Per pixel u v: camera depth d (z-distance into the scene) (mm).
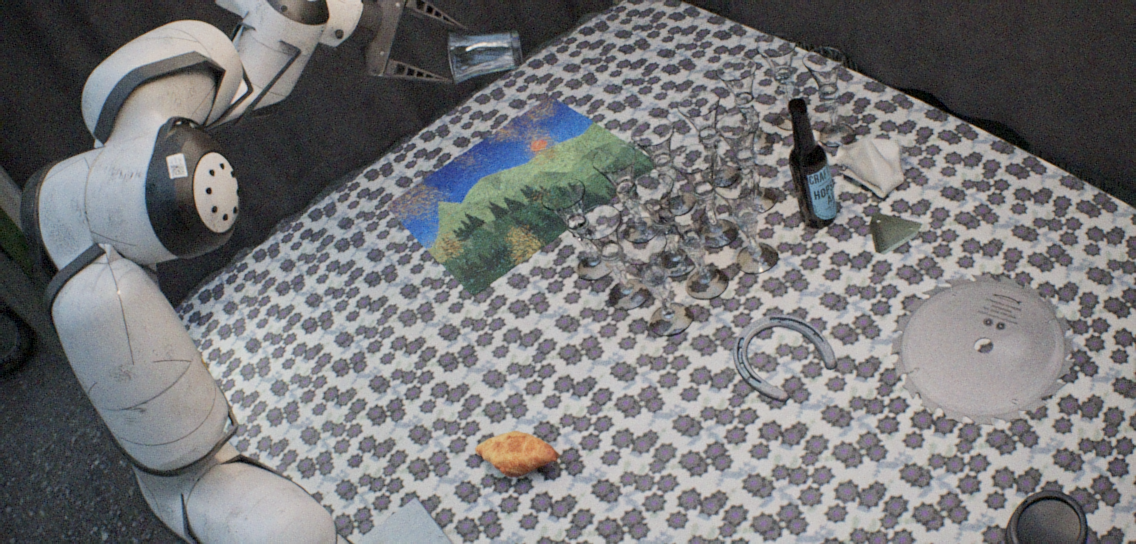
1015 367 1072
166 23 1426
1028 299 1131
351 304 1536
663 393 1225
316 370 1455
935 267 1221
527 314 1398
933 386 1096
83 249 700
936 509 988
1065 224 1192
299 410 1406
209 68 794
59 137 1408
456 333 1416
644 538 1086
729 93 1612
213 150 719
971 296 1166
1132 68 1047
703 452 1144
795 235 1341
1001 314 1131
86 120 734
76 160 714
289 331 1539
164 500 813
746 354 1220
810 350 1197
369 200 1720
